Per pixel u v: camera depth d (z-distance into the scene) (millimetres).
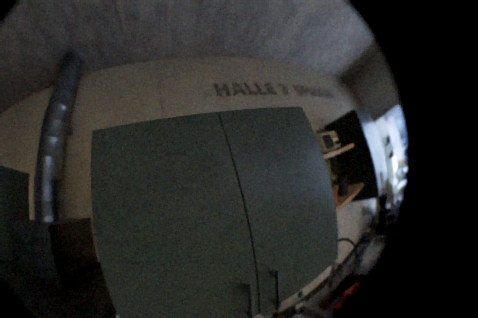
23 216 509
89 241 538
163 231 321
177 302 255
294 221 337
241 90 942
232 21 751
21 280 166
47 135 521
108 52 836
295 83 1050
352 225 608
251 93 941
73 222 474
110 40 750
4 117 786
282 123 450
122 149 386
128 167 370
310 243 310
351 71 1093
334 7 340
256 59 1108
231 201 354
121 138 397
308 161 406
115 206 334
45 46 562
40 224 342
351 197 487
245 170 384
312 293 421
